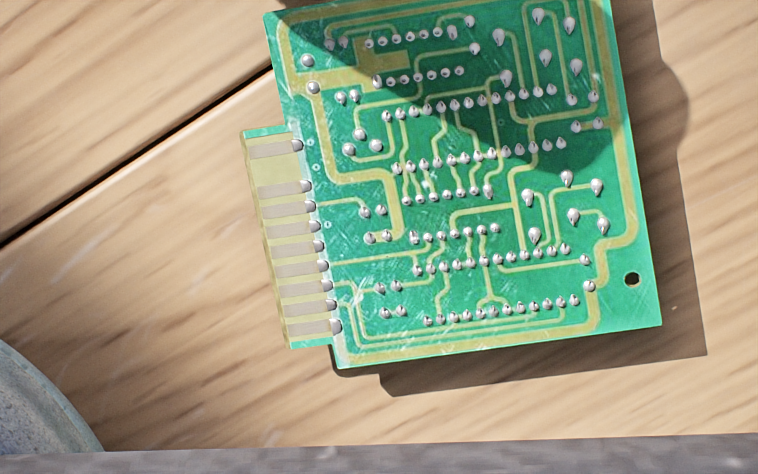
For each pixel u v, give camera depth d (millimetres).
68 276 350
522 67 316
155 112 338
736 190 325
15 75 340
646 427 341
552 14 313
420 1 316
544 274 327
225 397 352
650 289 325
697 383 337
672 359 337
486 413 345
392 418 348
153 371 353
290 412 351
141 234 345
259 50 331
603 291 326
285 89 324
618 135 317
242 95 335
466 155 322
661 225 329
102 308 351
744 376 335
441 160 323
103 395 356
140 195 343
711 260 330
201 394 353
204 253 344
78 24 335
